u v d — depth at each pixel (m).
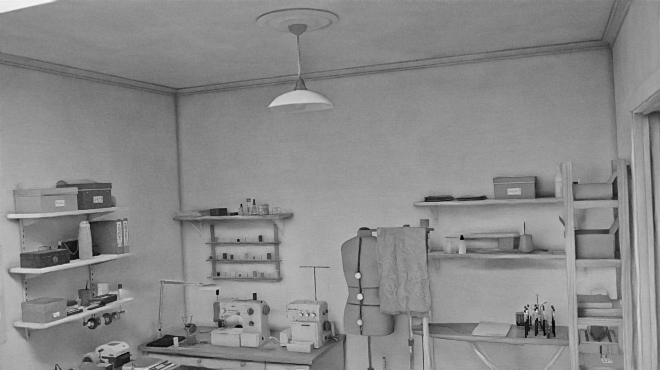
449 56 3.749
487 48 3.560
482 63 3.729
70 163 3.546
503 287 3.705
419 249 3.267
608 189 2.757
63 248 3.307
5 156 3.119
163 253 4.348
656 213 2.610
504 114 3.686
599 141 3.488
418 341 3.910
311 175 4.170
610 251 2.759
